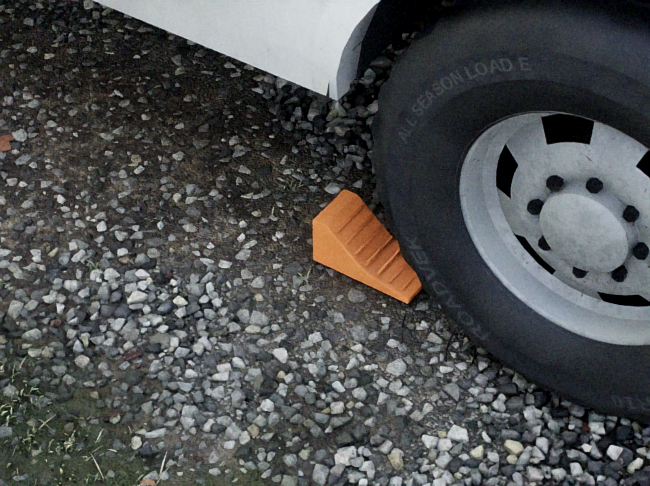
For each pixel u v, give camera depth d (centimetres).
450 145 209.7
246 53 230.1
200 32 233.2
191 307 249.0
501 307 224.6
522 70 191.7
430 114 206.5
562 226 207.6
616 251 204.5
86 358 240.5
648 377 214.0
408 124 210.6
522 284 224.2
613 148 199.3
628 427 230.0
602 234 204.0
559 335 222.0
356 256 250.3
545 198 210.8
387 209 226.2
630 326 217.5
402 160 215.9
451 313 231.2
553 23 186.5
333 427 230.4
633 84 182.6
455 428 229.5
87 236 262.8
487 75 195.8
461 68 198.0
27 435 228.2
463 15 197.3
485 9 194.4
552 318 222.7
